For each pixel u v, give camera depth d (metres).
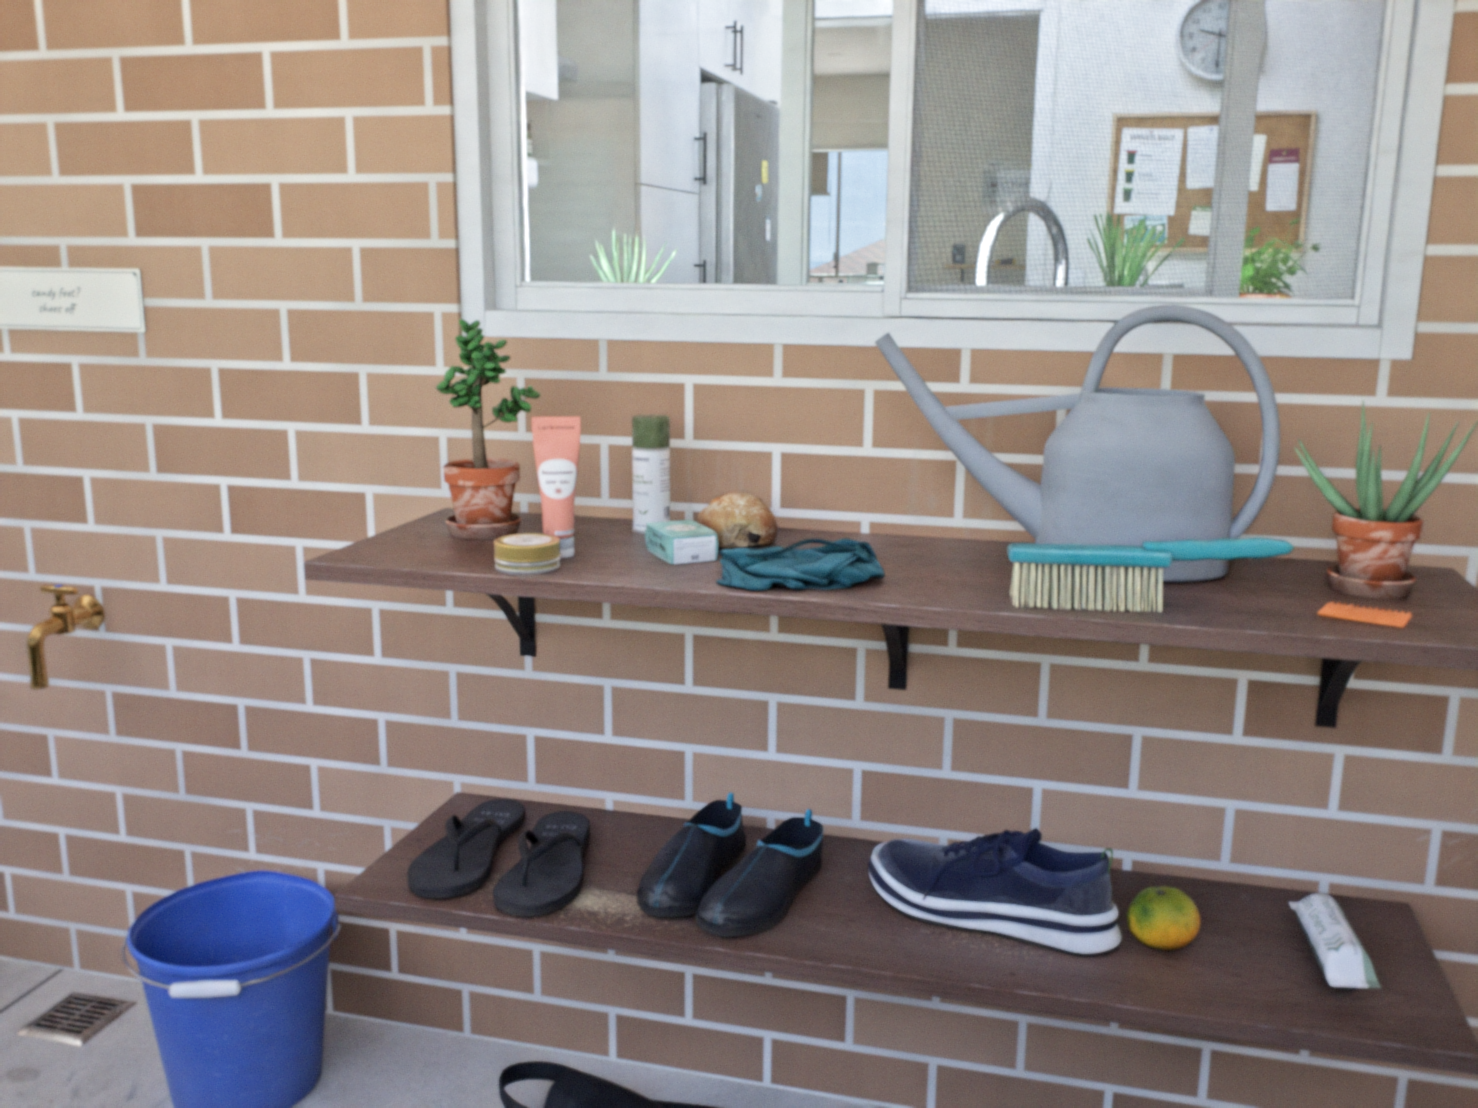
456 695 1.925
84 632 2.071
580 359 1.767
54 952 2.230
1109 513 1.456
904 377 1.550
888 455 1.689
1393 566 1.395
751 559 1.456
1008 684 1.713
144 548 2.009
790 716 1.800
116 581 2.035
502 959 2.003
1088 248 1.601
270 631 1.983
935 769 1.764
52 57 1.870
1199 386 1.577
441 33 1.720
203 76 1.818
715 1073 1.951
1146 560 1.334
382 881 1.673
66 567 2.053
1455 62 1.439
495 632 1.887
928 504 1.690
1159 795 1.694
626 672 1.848
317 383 1.874
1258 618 1.318
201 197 1.858
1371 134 1.498
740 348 1.708
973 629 1.341
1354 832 1.642
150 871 2.140
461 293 1.800
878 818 1.799
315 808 2.031
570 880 1.648
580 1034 1.997
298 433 1.899
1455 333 1.496
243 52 1.795
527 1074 1.893
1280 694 1.629
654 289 1.767
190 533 1.982
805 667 1.779
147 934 1.887
